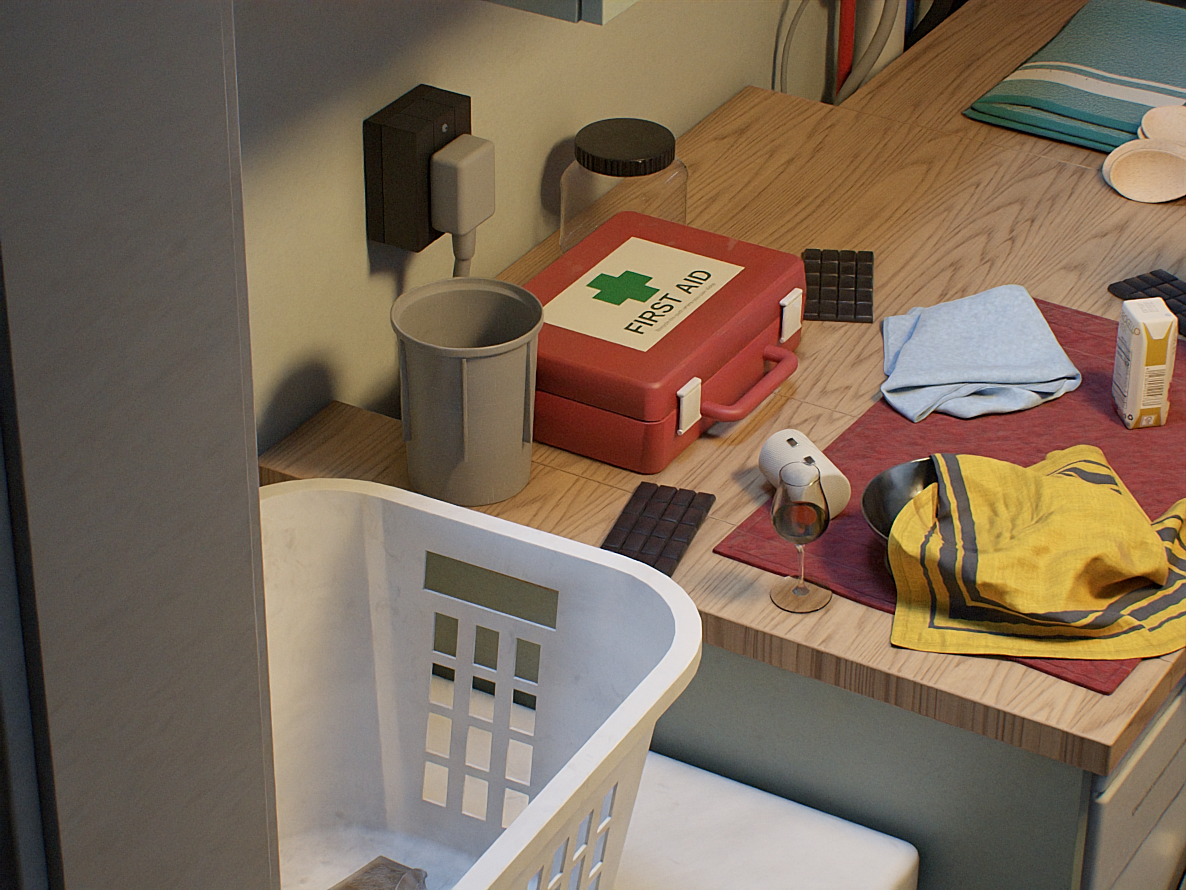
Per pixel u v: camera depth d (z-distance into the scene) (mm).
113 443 1076
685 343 2590
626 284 2676
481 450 2503
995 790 2346
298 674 2348
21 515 1045
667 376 2544
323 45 2520
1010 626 2381
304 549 2319
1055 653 2353
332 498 2308
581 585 2239
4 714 1074
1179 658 2367
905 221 2967
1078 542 2404
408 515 2292
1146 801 2434
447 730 2511
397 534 2302
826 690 2387
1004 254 2912
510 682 2297
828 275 2863
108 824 1138
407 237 2633
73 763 1108
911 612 2399
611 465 2589
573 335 2600
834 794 2430
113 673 1115
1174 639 2373
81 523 1073
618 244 2739
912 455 2599
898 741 2373
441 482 2524
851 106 3184
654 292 2664
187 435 1115
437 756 2351
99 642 1102
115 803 1138
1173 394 2687
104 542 1088
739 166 3065
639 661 2222
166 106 1051
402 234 2634
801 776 2439
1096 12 3327
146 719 1141
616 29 2948
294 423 2636
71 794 1112
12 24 969
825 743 2411
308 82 2516
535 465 2588
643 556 2460
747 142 3110
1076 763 2290
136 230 1055
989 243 2931
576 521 2515
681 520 2505
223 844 1213
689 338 2597
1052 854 2345
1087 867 2369
